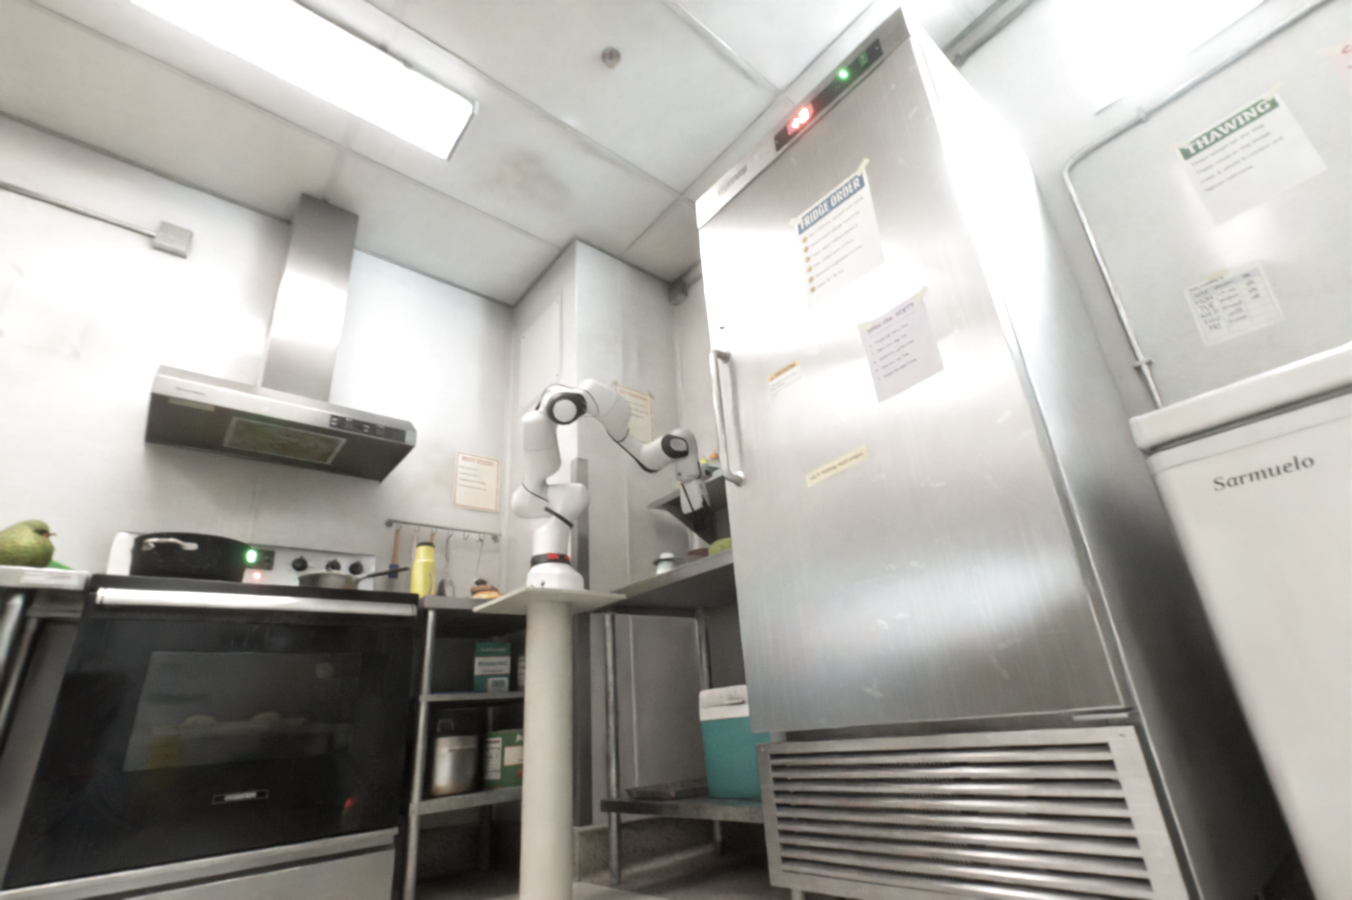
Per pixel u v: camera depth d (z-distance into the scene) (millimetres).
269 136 2360
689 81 2297
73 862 1323
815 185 1541
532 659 1804
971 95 1631
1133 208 1689
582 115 2388
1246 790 1122
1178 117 1649
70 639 1876
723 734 1821
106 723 1424
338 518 2479
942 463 1140
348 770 1695
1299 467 869
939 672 1068
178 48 2046
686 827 2295
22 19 1930
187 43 2034
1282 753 827
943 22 2175
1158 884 808
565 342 2837
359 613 1839
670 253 3125
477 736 2078
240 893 1477
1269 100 1504
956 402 1142
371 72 2093
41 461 1966
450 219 2806
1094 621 910
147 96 2182
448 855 2334
